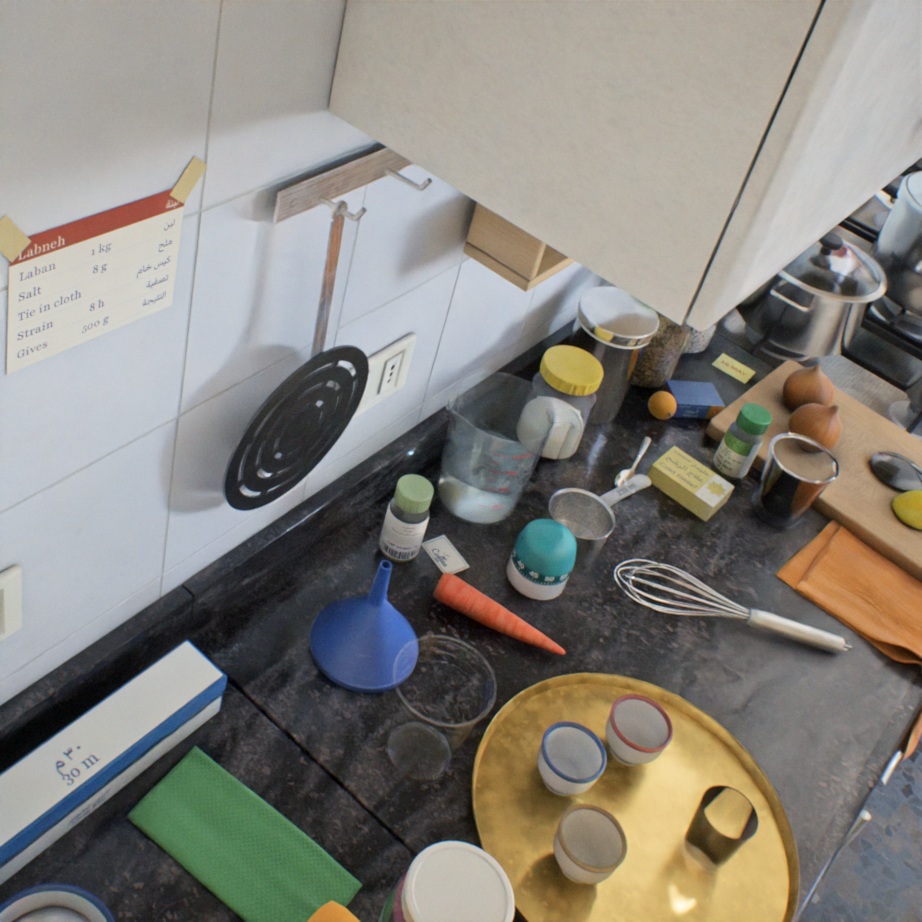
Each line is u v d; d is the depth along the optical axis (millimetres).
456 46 807
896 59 755
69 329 811
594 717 1192
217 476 1086
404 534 1268
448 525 1367
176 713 1042
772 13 656
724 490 1471
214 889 980
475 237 1196
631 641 1285
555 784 1087
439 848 859
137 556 1050
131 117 750
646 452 1542
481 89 807
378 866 1028
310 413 1076
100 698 1095
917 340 1929
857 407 1678
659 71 714
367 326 1160
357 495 1315
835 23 637
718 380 1701
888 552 1463
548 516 1351
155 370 919
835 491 1519
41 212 733
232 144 844
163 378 933
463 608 1251
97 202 767
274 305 1004
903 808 2288
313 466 1159
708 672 1272
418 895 830
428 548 1331
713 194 722
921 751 2406
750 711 1242
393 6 829
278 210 910
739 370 1730
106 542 997
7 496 858
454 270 1247
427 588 1286
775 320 1794
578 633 1279
